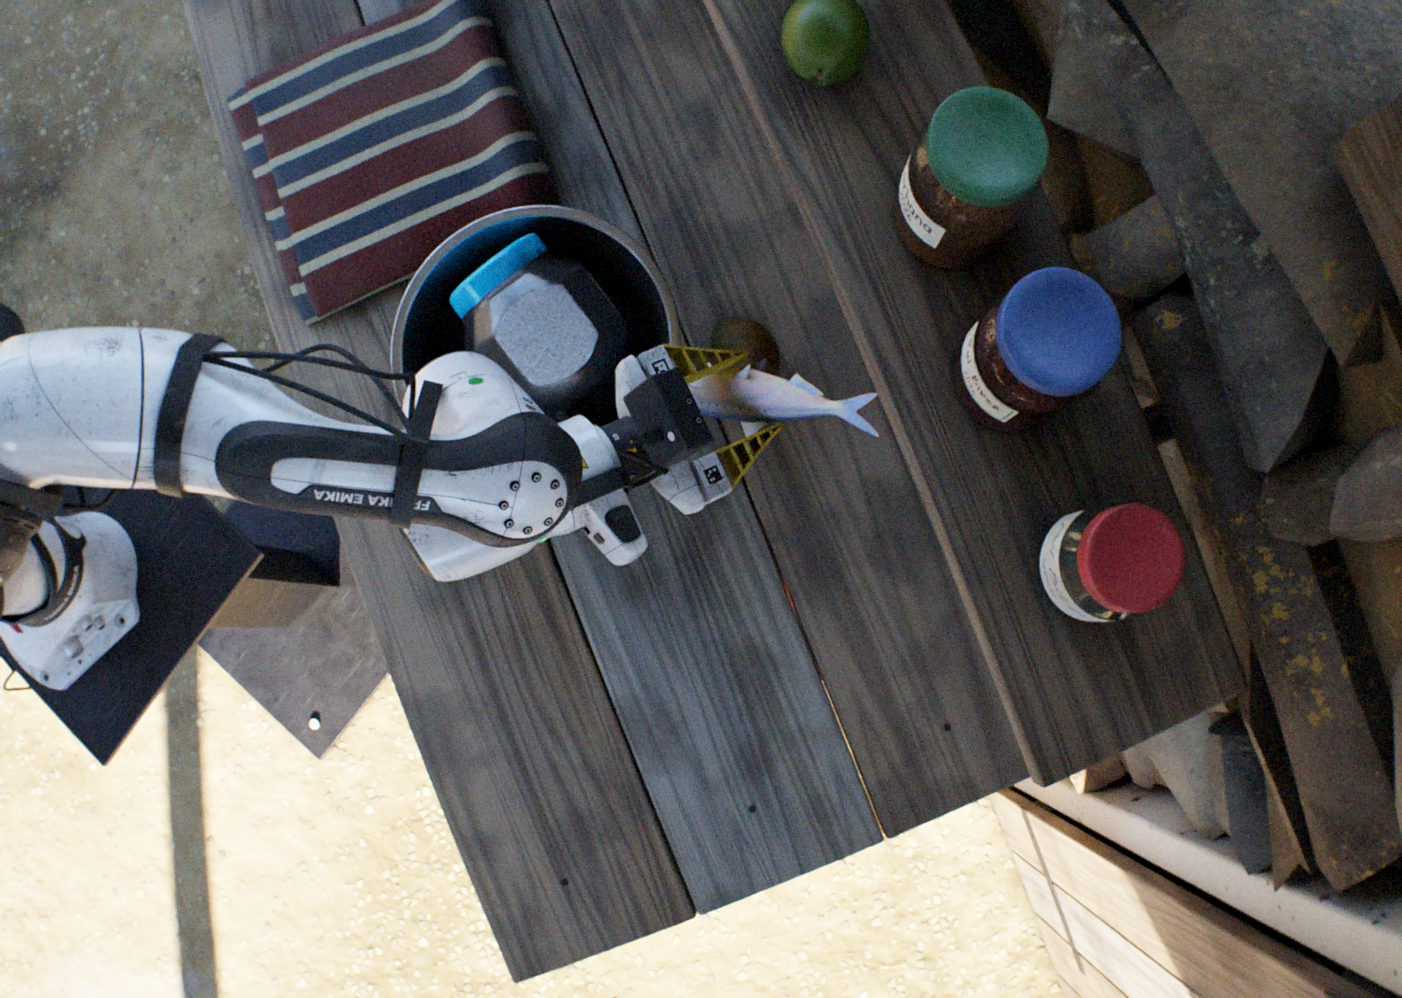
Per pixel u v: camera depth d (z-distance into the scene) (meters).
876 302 0.768
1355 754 0.687
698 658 1.208
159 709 2.013
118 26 2.150
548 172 1.239
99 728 1.238
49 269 2.097
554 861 1.187
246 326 2.082
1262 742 0.804
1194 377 0.723
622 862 1.187
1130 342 0.895
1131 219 0.744
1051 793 1.581
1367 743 0.677
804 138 0.779
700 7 1.280
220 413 0.689
